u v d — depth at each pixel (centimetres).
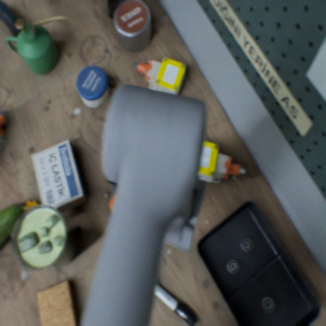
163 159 21.6
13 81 81.3
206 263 67.7
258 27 47.5
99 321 18.1
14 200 72.9
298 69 43.3
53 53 79.3
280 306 65.1
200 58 78.1
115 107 22.6
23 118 78.4
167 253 68.8
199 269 67.7
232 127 76.3
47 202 68.5
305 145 49.3
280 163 64.0
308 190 58.8
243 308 65.2
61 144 72.0
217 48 67.7
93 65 81.9
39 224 59.5
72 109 78.7
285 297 65.6
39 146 76.3
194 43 77.6
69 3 87.3
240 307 65.3
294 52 42.6
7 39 77.8
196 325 64.9
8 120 78.4
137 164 21.7
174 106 22.5
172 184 21.4
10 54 83.4
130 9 78.9
